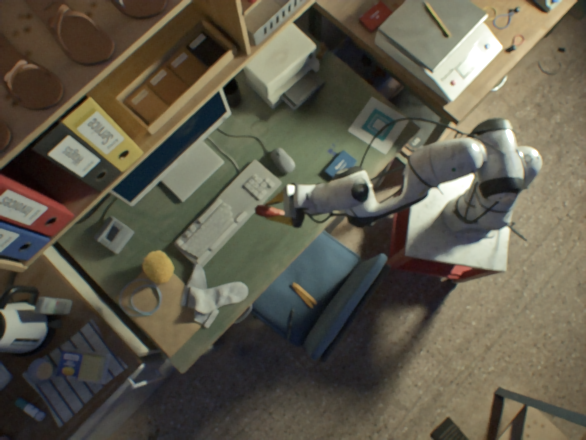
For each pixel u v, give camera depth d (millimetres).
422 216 1843
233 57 1317
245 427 2280
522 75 2641
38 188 1178
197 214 1743
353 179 1256
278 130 1807
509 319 2365
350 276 1898
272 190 1742
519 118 2588
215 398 2311
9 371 1482
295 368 2334
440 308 2382
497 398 2288
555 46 2675
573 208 2478
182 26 1344
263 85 1691
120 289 1690
